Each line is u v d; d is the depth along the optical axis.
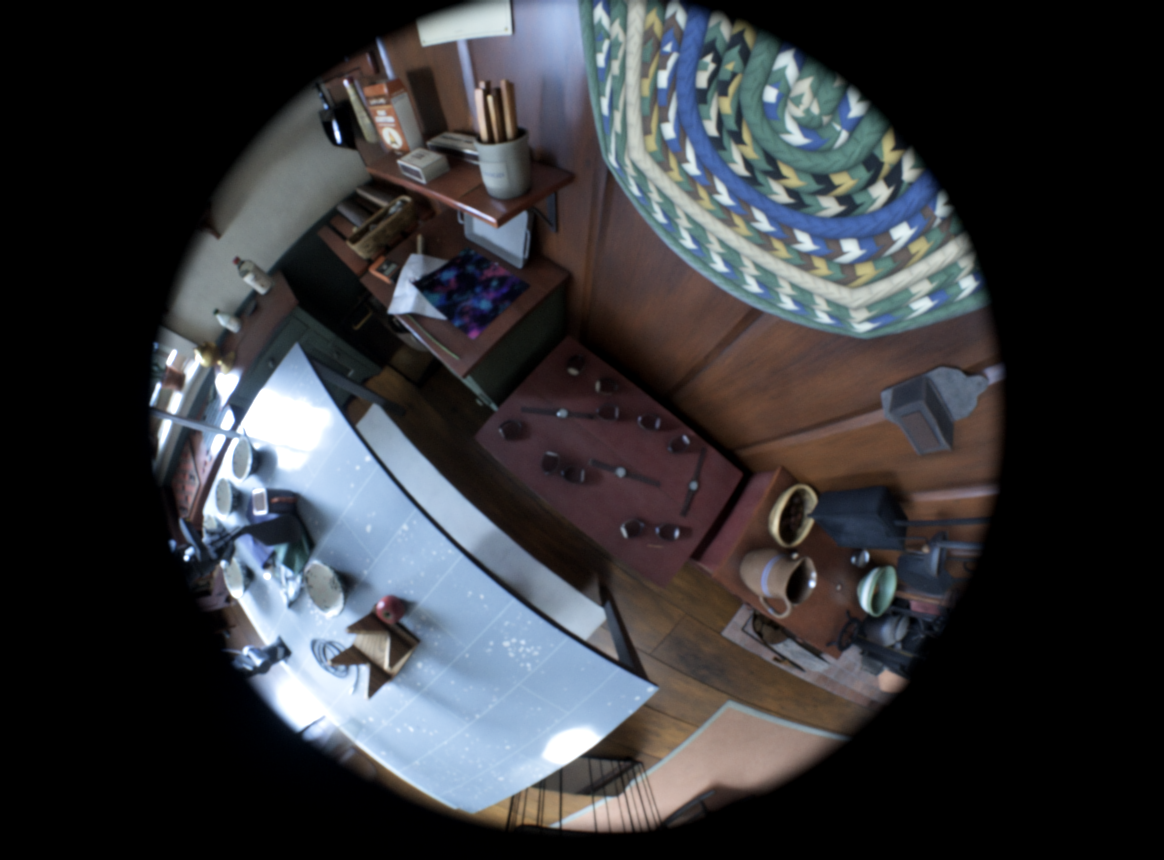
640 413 0.919
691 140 0.195
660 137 0.211
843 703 0.976
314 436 0.628
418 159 0.410
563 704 0.486
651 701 1.112
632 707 0.486
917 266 0.124
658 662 1.188
